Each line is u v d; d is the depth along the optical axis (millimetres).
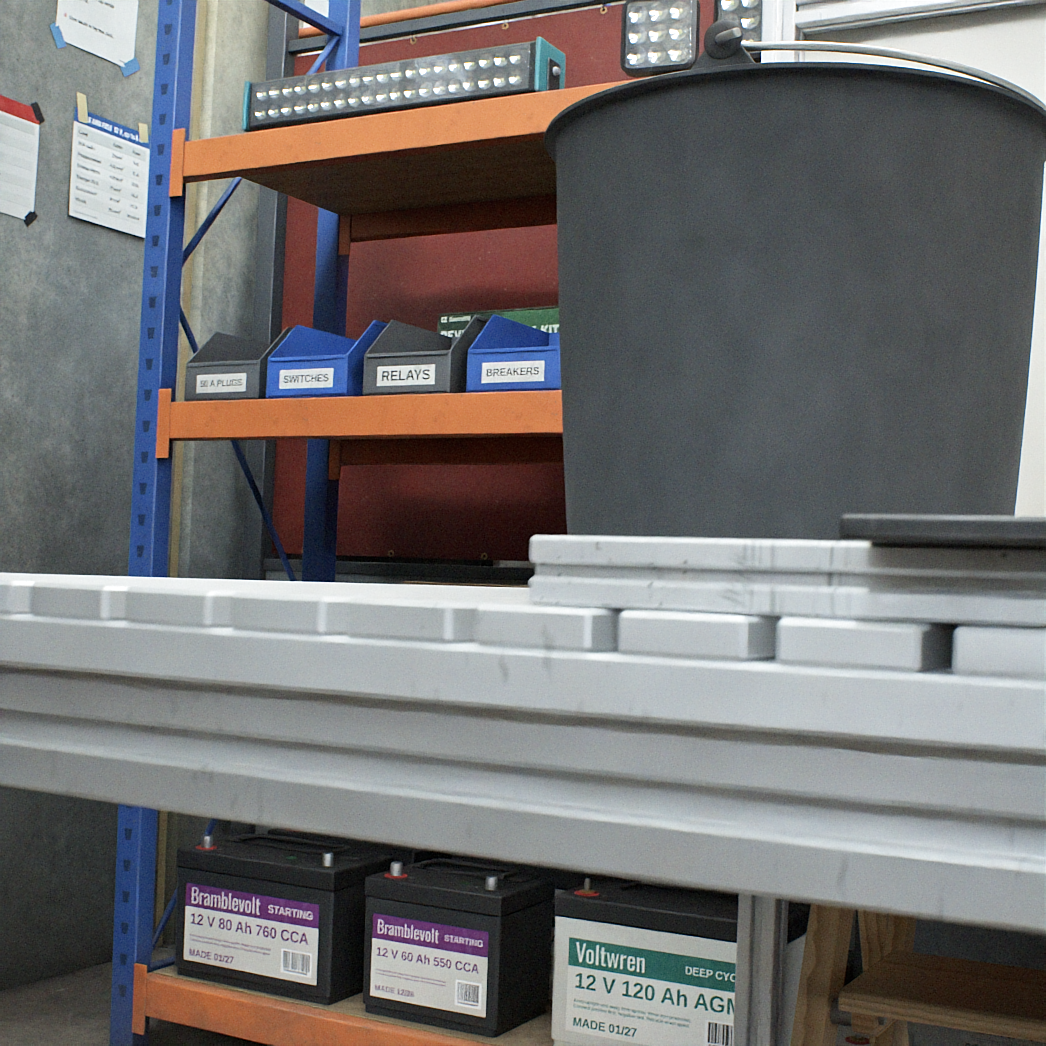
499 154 2398
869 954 1507
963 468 779
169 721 505
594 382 825
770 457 761
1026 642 361
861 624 382
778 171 757
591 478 830
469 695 437
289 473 3265
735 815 416
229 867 2370
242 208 3332
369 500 3162
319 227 2870
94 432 2953
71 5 2871
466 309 3073
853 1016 1316
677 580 424
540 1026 2215
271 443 3292
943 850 383
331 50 2860
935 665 388
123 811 2424
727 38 748
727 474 768
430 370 2201
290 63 3325
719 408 769
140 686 513
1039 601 372
